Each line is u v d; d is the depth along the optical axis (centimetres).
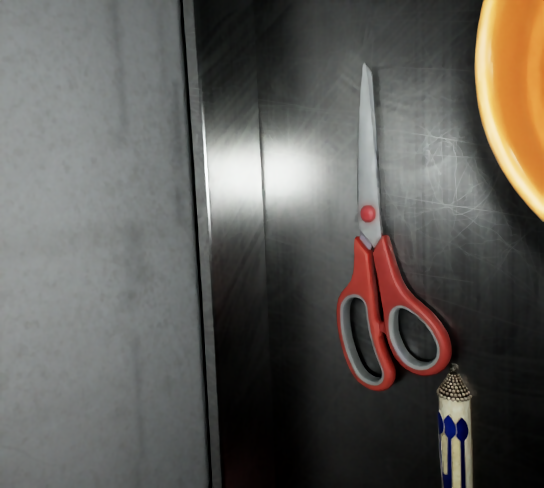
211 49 33.3
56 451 34.6
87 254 35.7
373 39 30.8
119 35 37.2
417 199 30.0
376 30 30.6
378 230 31.1
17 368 32.3
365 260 31.6
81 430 36.0
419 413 31.6
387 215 31.4
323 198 34.5
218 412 35.2
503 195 26.9
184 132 42.3
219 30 33.8
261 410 38.7
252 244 37.2
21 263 32.2
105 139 36.5
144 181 39.3
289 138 35.8
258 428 38.5
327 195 34.2
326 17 32.8
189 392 43.8
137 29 38.4
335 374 35.5
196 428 44.6
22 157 32.1
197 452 44.8
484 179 27.4
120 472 38.6
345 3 31.8
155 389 40.9
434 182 29.2
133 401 39.3
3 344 31.6
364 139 31.0
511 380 27.7
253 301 37.5
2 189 31.2
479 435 29.3
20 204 32.1
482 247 27.9
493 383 28.4
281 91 35.8
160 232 40.7
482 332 28.4
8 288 31.7
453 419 29.0
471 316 28.7
